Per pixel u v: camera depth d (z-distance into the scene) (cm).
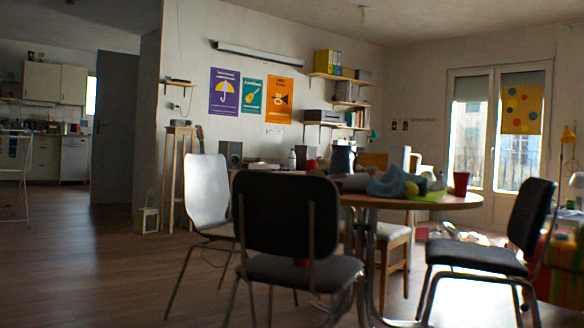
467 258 190.1
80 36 711.7
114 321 217.5
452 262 189.8
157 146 461.5
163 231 440.3
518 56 529.7
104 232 418.7
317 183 147.5
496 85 551.2
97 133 583.6
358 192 186.8
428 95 625.6
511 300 281.7
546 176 504.9
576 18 477.4
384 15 519.4
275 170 505.3
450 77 600.4
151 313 231.0
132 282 279.0
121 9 549.8
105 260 324.4
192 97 484.1
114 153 597.6
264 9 523.3
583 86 475.0
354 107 649.4
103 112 587.0
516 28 532.8
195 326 218.3
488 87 559.2
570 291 241.0
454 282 317.3
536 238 179.6
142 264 320.5
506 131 542.8
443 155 607.8
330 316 151.7
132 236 409.4
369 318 204.1
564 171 487.9
